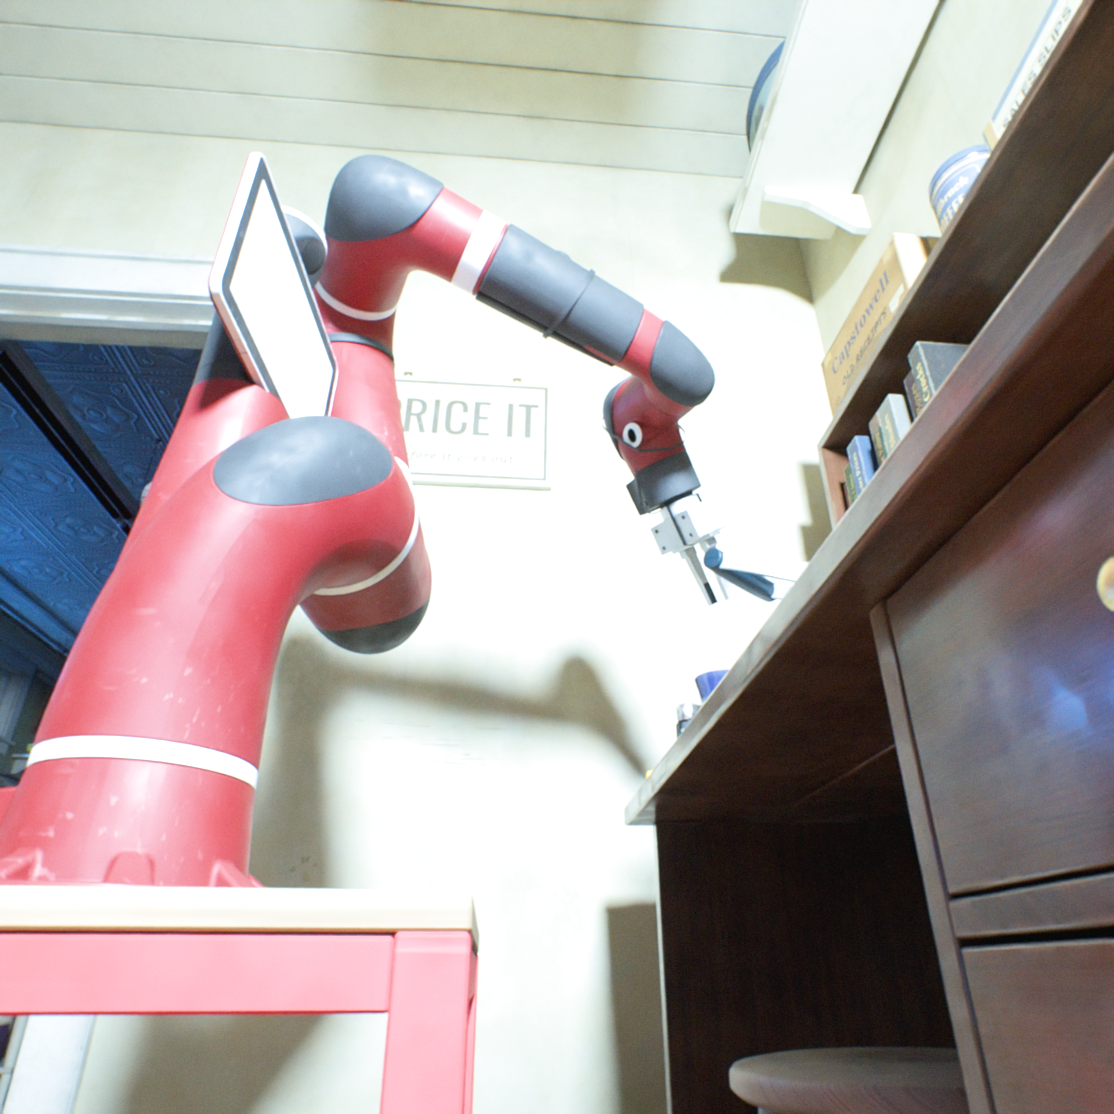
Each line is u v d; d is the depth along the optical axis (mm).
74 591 5678
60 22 1921
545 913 1309
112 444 4118
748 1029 996
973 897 358
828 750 772
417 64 2026
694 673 1546
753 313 2056
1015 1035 324
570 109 2140
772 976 1029
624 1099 1191
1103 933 334
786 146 1701
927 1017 1022
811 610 475
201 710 469
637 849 1374
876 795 973
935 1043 1008
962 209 1042
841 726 698
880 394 1369
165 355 3534
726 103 2128
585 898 1326
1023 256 1105
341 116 2147
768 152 1714
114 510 3688
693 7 1912
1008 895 332
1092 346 276
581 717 1480
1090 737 289
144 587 477
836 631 504
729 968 1028
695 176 2317
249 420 598
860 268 1807
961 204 1045
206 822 451
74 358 3541
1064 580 306
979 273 1131
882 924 1073
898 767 841
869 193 1771
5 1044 2937
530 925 1298
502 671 1509
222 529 498
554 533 1670
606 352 889
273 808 1347
